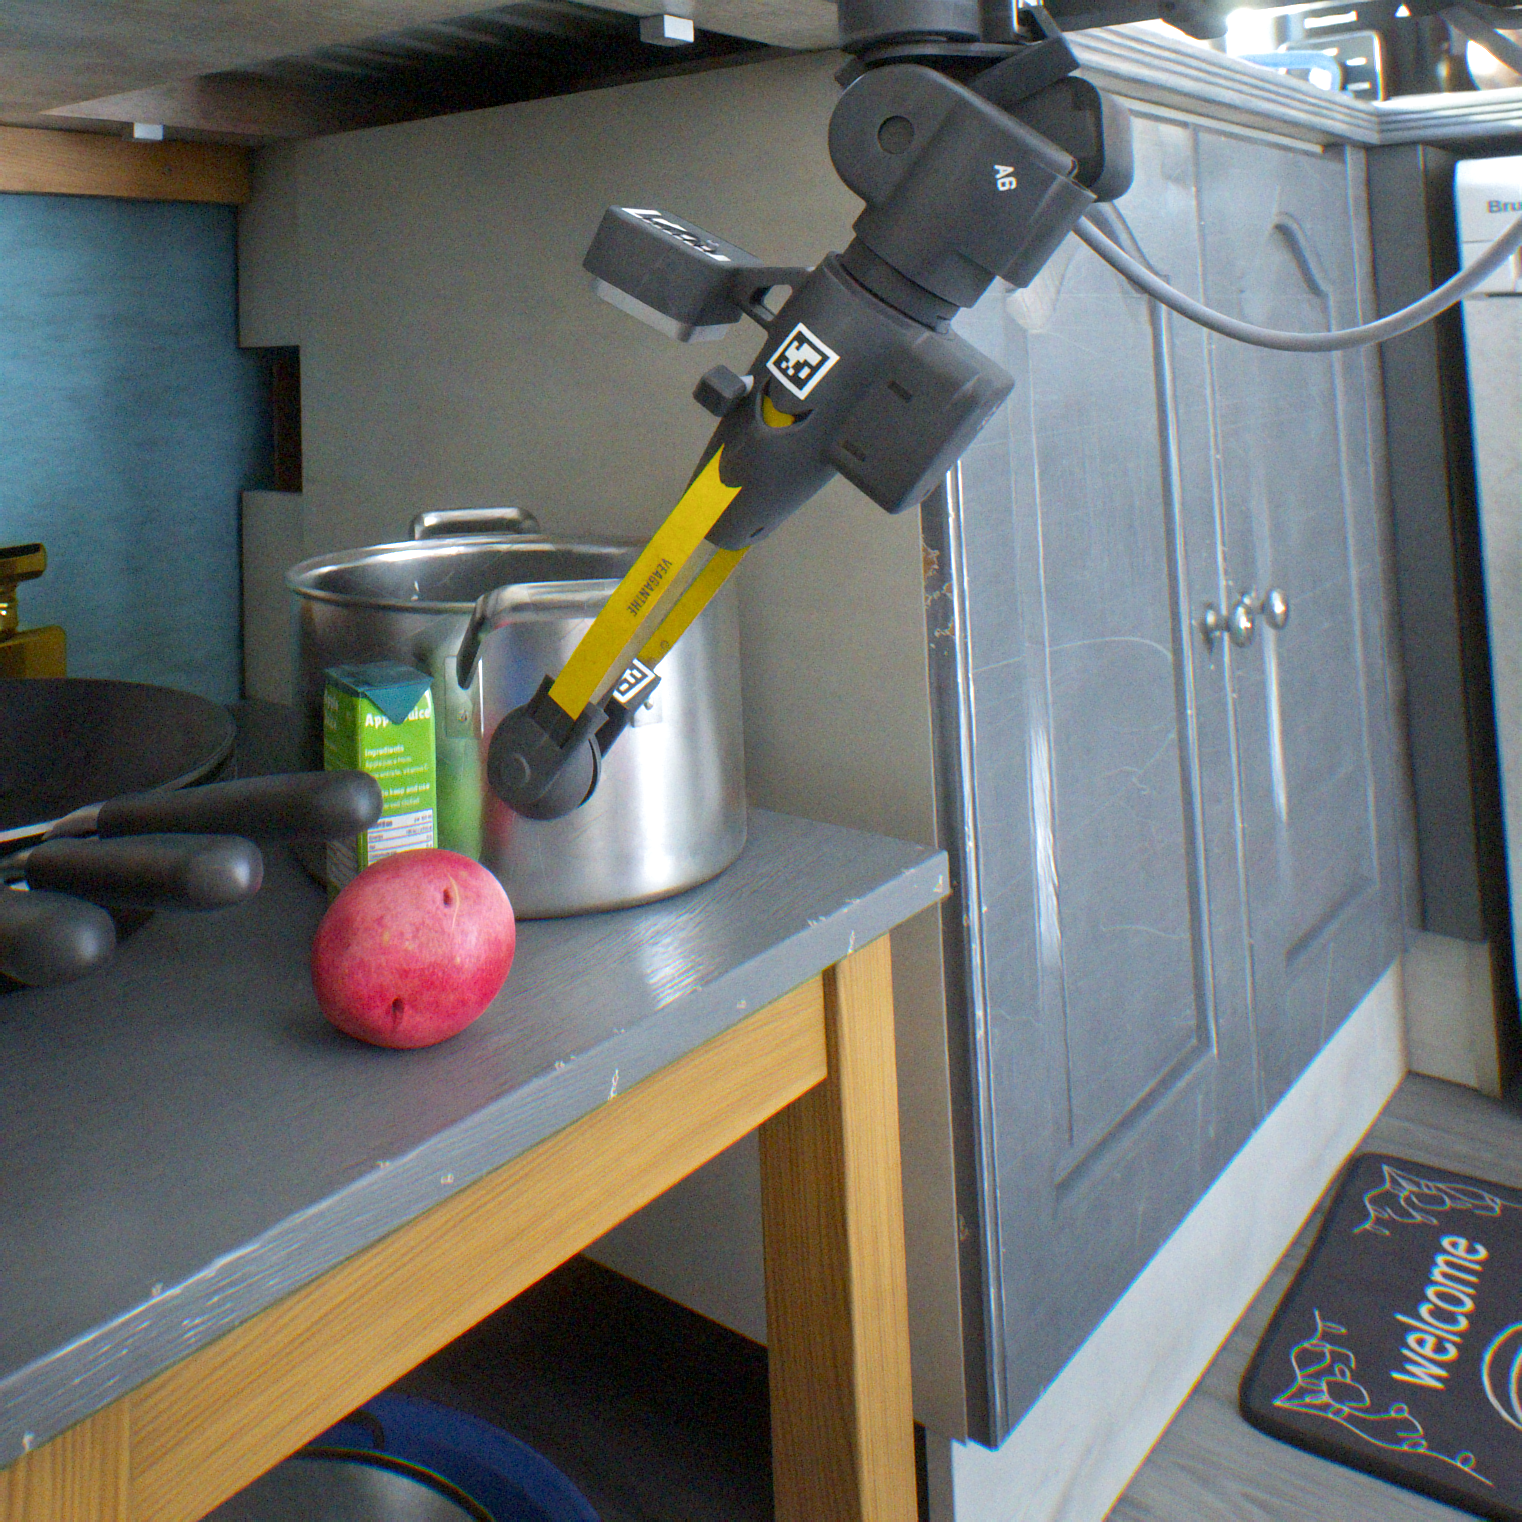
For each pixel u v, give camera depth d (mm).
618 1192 608
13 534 1077
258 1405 478
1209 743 1046
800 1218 729
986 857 802
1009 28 496
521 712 533
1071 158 467
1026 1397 788
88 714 839
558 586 654
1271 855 1119
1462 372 1483
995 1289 779
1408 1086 1404
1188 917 997
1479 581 1467
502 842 683
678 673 716
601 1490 941
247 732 1032
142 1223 457
